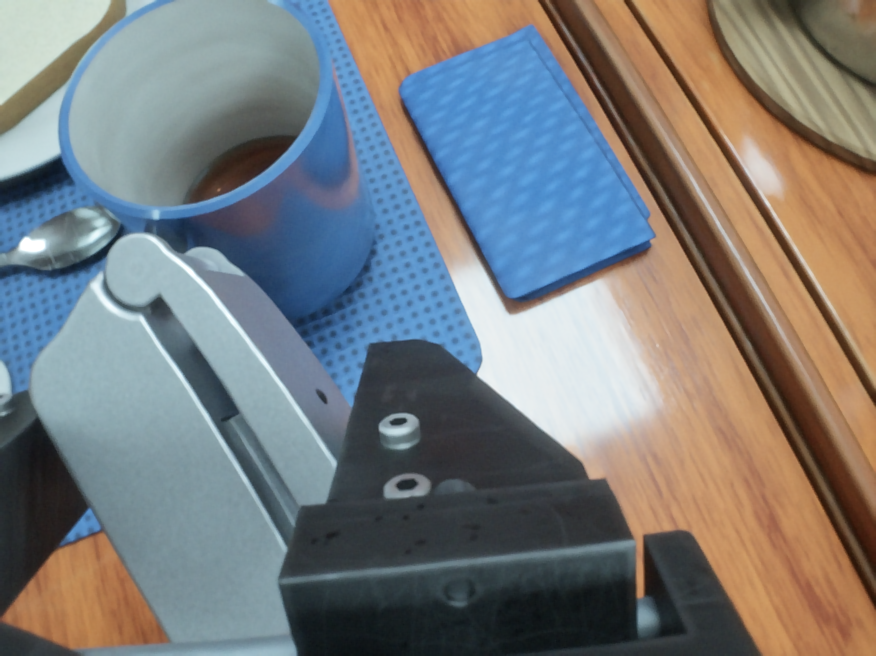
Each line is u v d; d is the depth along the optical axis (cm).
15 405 13.5
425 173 28.8
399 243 27.4
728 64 29.8
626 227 26.1
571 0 29.4
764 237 26.9
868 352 25.0
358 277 27.0
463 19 31.5
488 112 28.3
